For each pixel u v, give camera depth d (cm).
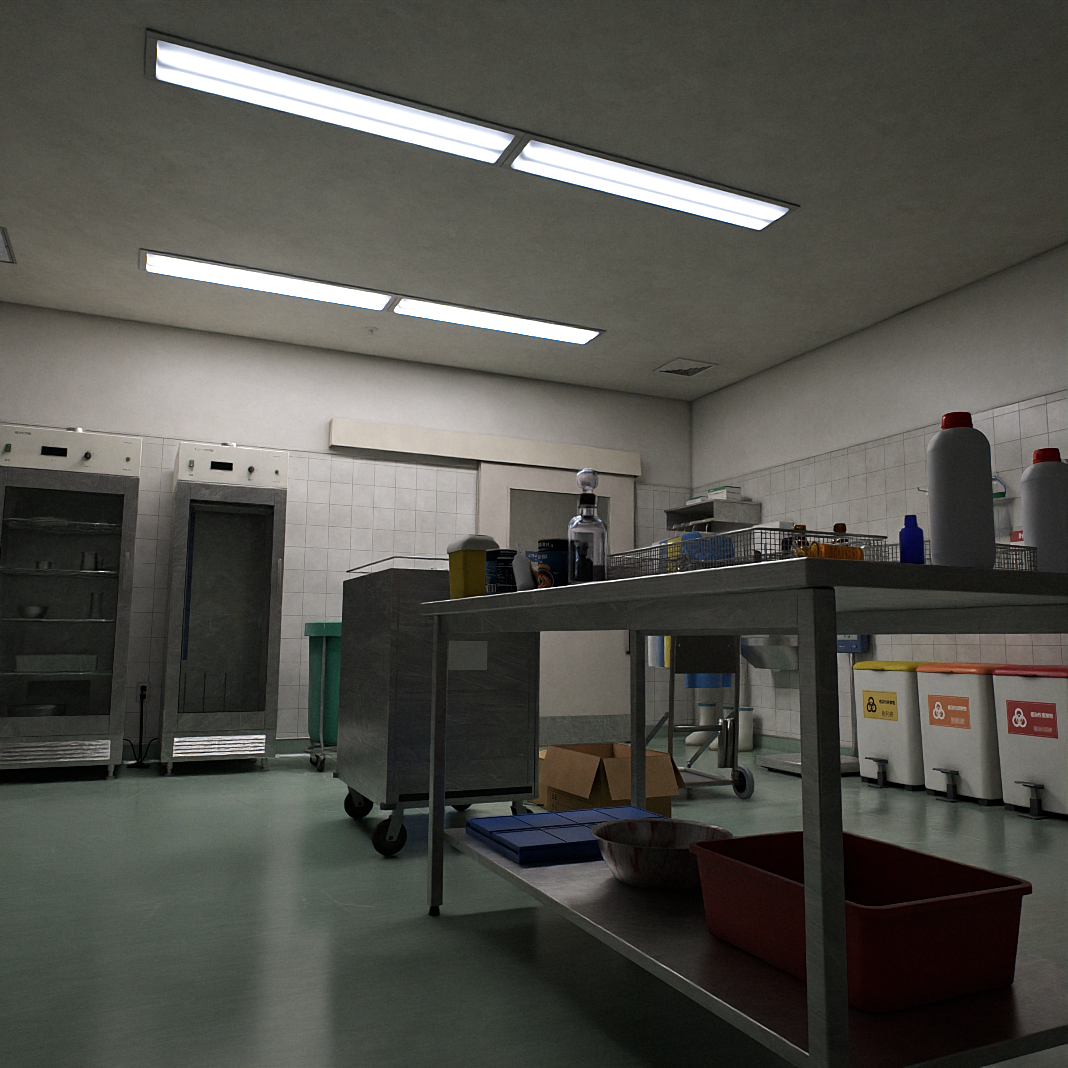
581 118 335.8
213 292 507.6
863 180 378.6
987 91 317.1
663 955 148.8
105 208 409.6
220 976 195.7
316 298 508.1
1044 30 285.4
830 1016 106.2
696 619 136.8
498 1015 176.6
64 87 319.9
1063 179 376.2
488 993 187.6
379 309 524.1
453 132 341.1
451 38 291.9
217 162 369.2
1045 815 392.0
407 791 306.8
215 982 192.2
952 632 170.9
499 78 312.4
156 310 536.3
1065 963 208.7
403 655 311.2
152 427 552.5
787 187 385.0
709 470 698.2
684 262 461.7
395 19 283.2
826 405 582.9
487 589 212.5
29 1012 176.0
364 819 369.0
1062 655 425.7
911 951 127.5
